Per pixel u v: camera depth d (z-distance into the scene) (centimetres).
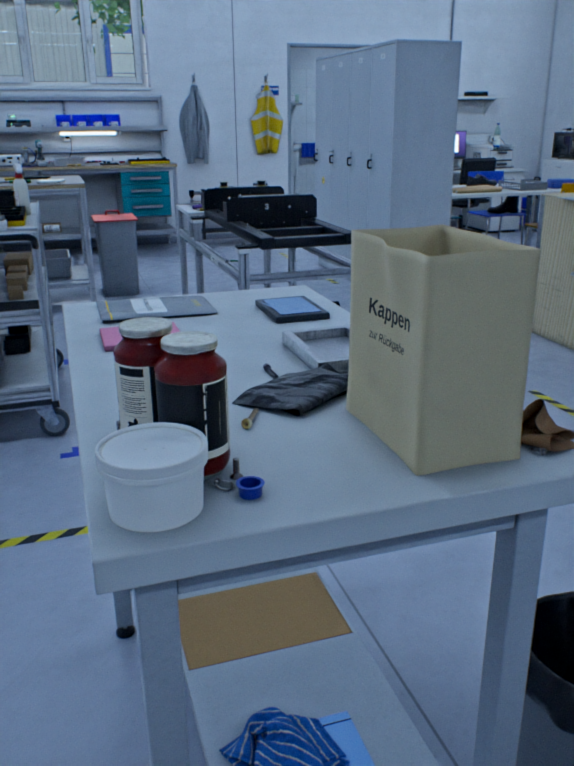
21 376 319.5
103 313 158.4
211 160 799.6
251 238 319.8
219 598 177.9
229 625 168.4
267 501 80.3
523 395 87.0
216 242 410.3
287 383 111.9
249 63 779.1
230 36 764.5
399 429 90.7
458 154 859.6
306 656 158.5
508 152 852.4
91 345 136.8
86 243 509.3
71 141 728.6
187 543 72.5
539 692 129.2
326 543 77.5
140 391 87.2
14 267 353.3
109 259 557.6
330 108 609.5
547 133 906.9
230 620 170.1
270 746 132.7
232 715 143.0
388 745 135.9
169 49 750.3
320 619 170.1
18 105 724.2
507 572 94.3
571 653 153.2
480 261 80.5
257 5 762.9
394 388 90.4
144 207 719.0
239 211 354.7
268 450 92.7
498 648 98.7
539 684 129.2
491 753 103.9
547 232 438.0
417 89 501.2
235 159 807.3
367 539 79.1
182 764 86.5
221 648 161.1
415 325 83.6
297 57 1062.7
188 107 767.1
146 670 80.5
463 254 79.3
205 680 152.0
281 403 104.6
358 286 96.7
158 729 83.6
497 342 84.2
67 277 523.6
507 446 88.8
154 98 755.8
